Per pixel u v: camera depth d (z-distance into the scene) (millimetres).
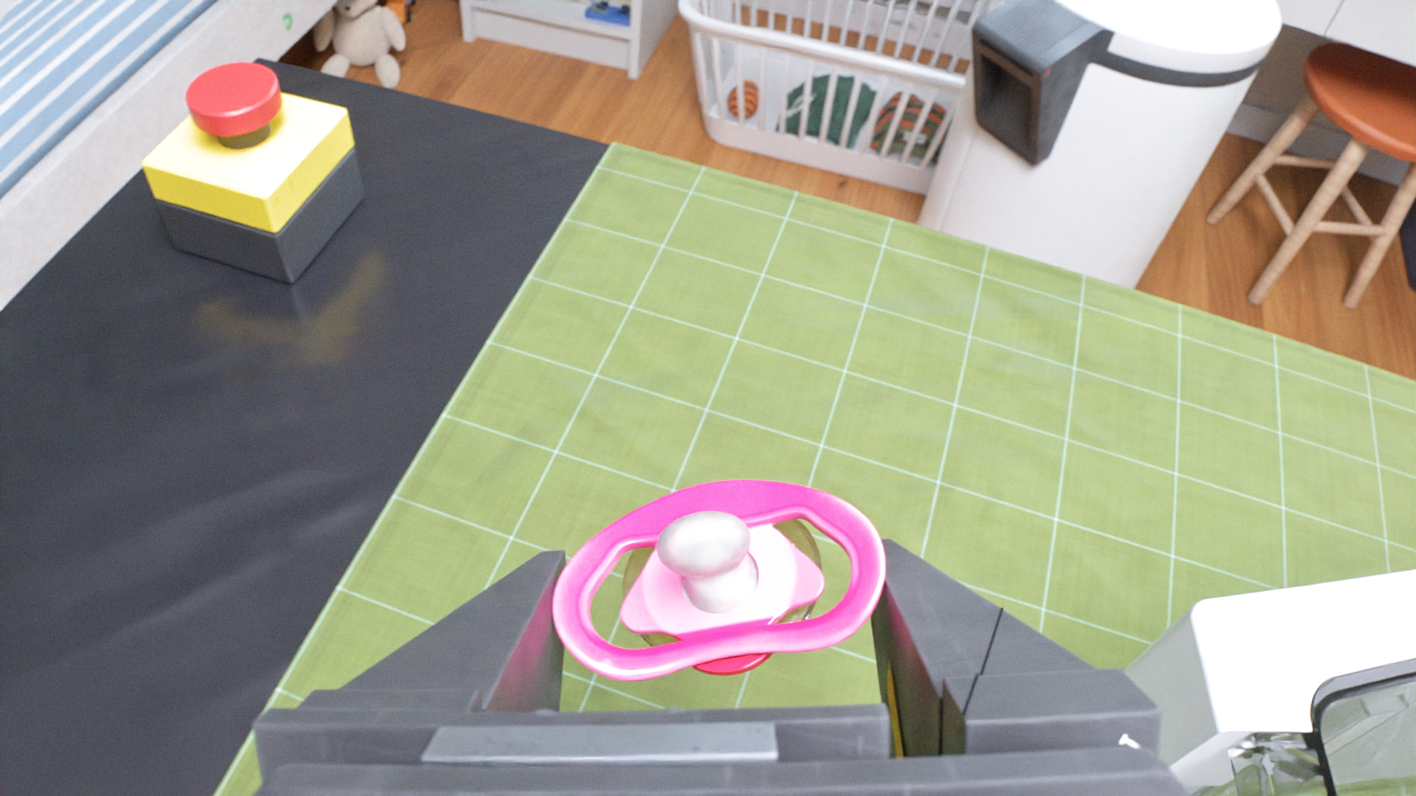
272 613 356
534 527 383
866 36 1958
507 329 443
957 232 1229
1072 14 944
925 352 448
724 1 1725
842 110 1728
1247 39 934
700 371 434
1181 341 461
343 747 120
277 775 107
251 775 319
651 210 494
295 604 359
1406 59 1152
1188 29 927
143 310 440
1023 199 1120
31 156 1048
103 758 319
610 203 496
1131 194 1067
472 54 1848
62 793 311
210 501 382
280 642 349
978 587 377
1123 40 931
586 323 447
